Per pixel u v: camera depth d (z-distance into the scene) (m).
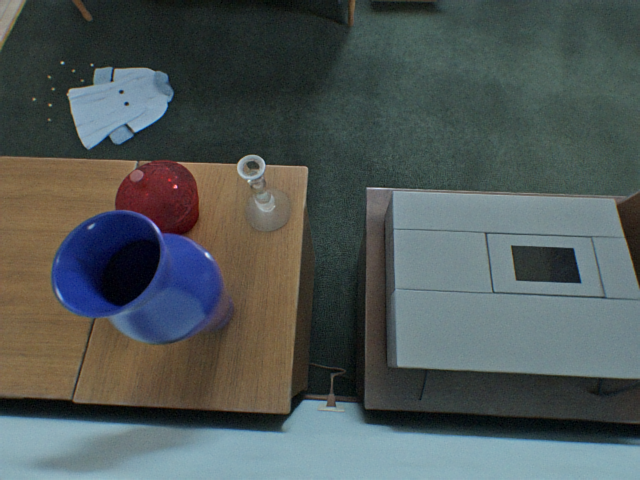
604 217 0.694
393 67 1.737
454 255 0.670
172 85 1.715
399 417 0.827
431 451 0.493
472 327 0.622
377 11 1.881
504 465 0.437
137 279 0.489
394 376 0.710
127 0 1.938
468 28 1.826
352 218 1.445
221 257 0.659
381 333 0.740
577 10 1.863
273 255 0.660
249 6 1.908
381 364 0.718
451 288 0.647
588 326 0.620
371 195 0.858
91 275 0.366
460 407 0.688
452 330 0.620
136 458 0.388
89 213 0.696
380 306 0.761
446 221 0.696
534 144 1.563
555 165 1.523
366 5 1.898
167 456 0.402
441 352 0.607
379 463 0.417
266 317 0.618
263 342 0.603
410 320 0.628
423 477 0.371
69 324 0.619
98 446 0.431
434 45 1.786
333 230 1.427
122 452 0.409
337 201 1.475
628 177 1.497
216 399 0.572
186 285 0.393
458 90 1.679
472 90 1.678
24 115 1.661
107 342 0.607
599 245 0.674
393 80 1.707
